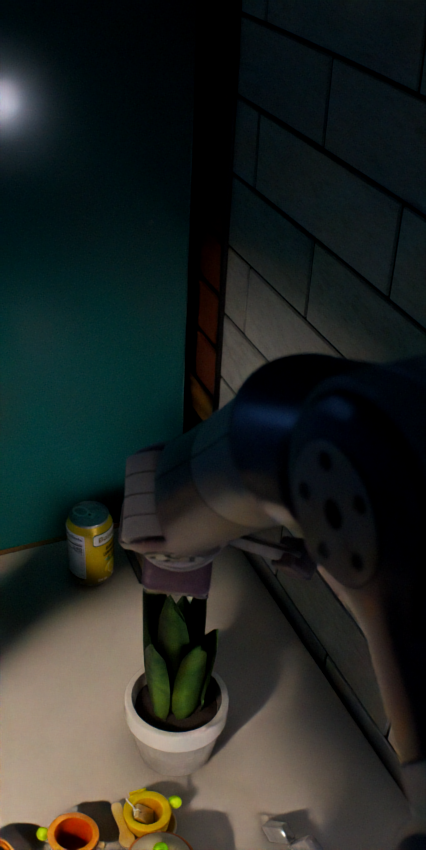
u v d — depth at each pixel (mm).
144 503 562
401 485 288
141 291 1302
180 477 481
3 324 1245
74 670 1213
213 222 1280
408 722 315
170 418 1449
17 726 1134
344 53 890
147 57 1115
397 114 833
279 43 1003
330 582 340
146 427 1441
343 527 316
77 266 1241
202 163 1285
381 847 1013
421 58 782
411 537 288
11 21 1025
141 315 1325
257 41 1049
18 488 1408
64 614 1294
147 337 1349
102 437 1418
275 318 1162
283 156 1054
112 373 1360
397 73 818
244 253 1207
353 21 861
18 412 1333
